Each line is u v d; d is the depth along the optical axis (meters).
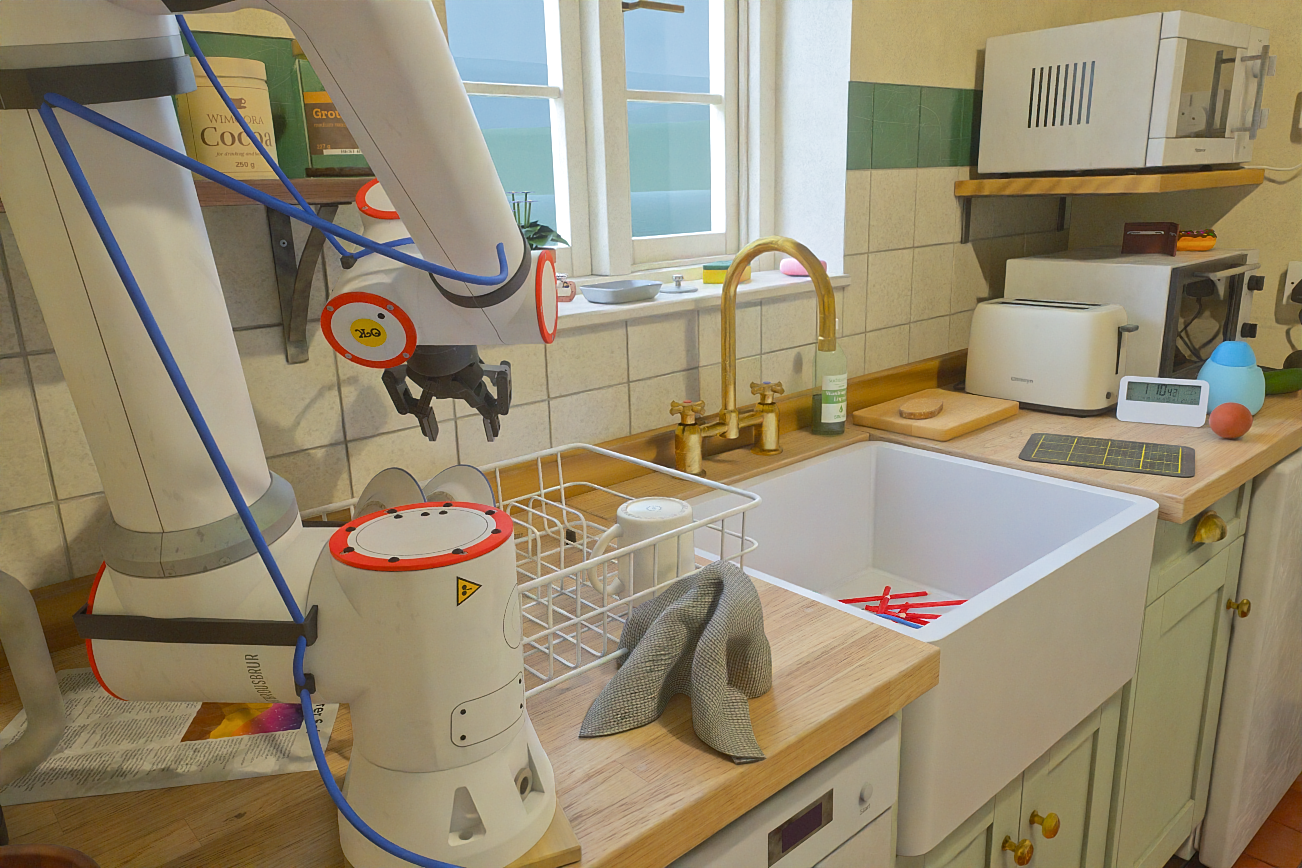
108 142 0.471
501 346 1.272
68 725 0.814
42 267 0.491
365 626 0.571
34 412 0.927
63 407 0.942
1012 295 1.942
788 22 1.729
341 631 0.573
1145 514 1.255
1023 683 1.094
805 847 0.845
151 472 0.540
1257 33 1.856
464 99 0.579
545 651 0.866
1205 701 1.682
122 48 0.455
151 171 0.490
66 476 0.955
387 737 0.589
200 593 0.566
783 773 0.758
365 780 0.608
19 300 0.902
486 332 0.784
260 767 0.745
